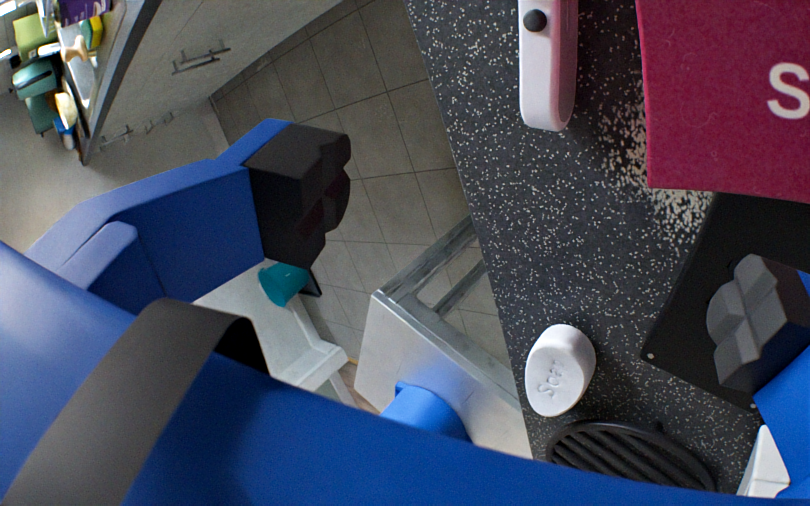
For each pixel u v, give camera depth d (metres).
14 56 1.184
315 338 3.127
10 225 1.617
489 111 0.259
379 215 1.890
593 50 0.196
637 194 0.222
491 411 0.627
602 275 0.266
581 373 0.286
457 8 0.233
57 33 1.047
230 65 1.511
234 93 2.176
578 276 0.280
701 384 0.230
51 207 1.787
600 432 0.318
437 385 0.693
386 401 0.874
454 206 1.565
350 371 3.115
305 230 0.061
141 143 2.139
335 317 2.769
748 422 0.231
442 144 1.447
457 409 0.693
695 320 0.214
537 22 0.169
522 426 0.594
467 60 0.249
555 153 0.245
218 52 1.058
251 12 0.935
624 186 0.225
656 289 0.242
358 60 1.482
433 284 1.894
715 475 0.272
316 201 0.060
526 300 0.324
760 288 0.052
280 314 2.915
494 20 0.222
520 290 0.323
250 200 0.057
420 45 0.265
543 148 0.248
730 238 0.179
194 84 1.551
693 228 0.207
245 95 2.111
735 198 0.168
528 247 0.297
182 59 1.078
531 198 0.274
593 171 0.234
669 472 0.307
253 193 0.057
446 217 1.623
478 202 0.306
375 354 0.784
